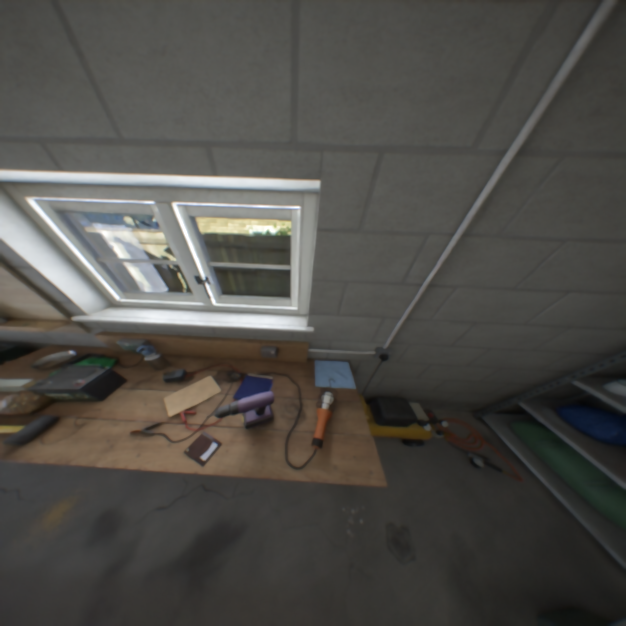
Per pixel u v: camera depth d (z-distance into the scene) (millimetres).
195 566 744
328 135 383
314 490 983
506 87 328
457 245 532
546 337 800
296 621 645
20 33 313
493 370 1017
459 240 522
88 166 441
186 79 339
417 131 372
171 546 789
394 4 278
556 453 1035
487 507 945
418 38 297
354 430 638
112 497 928
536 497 990
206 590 695
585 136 366
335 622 646
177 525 847
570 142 373
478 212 471
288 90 343
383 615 661
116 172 448
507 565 775
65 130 398
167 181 501
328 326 819
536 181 420
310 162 416
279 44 308
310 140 390
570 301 655
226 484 993
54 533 811
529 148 382
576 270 570
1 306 806
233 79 337
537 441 1113
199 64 327
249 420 602
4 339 1040
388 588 713
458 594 707
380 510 920
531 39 294
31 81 350
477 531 864
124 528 832
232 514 887
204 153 414
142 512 882
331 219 499
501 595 708
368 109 354
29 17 301
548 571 765
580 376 909
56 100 367
